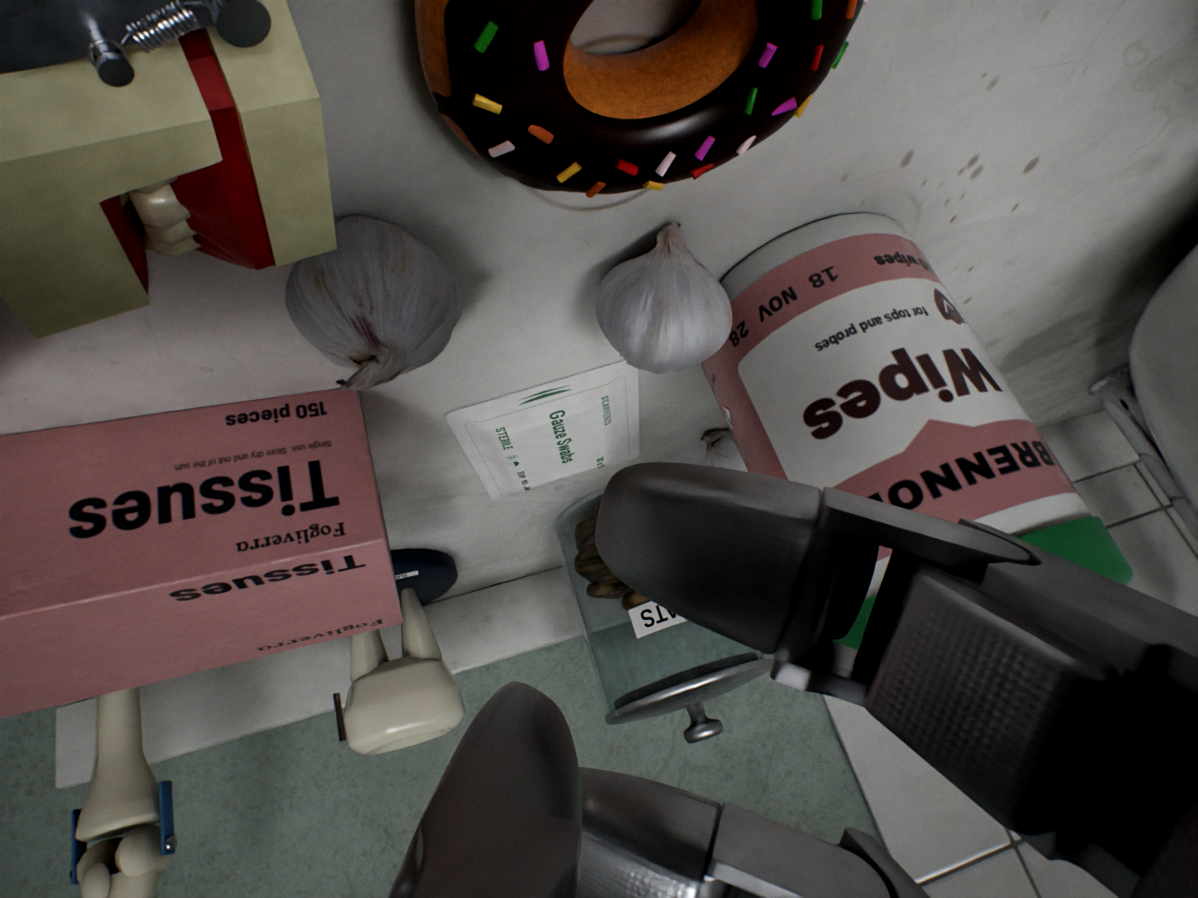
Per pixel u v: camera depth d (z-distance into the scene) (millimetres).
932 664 79
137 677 300
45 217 89
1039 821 68
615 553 103
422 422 320
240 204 106
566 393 332
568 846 61
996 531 100
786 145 236
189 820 498
